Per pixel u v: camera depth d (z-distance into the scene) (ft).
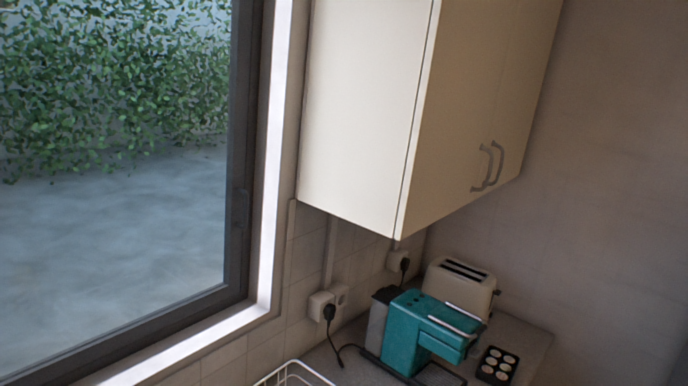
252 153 3.817
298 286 4.382
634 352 5.224
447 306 4.526
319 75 3.504
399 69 3.075
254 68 3.556
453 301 5.611
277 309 4.272
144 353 3.474
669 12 4.386
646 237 4.910
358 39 3.222
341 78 3.384
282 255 4.083
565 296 5.579
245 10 3.322
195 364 3.569
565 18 4.946
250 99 3.620
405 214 3.313
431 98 3.085
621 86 4.761
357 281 5.321
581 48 4.913
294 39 3.398
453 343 4.103
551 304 5.706
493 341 5.453
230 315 4.051
